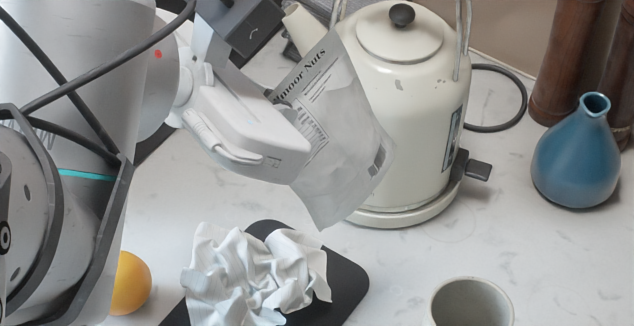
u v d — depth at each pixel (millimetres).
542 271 1280
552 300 1255
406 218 1293
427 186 1284
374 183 1123
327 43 1017
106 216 704
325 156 1054
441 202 1307
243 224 1298
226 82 938
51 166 622
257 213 1309
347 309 1227
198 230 1259
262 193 1329
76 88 656
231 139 873
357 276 1256
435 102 1197
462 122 1265
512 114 1437
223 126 878
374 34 1201
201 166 1350
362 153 1080
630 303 1259
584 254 1299
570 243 1308
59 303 701
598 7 1295
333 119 1046
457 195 1345
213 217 1302
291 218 1307
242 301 1202
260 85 1002
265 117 914
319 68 1024
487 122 1425
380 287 1253
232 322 1180
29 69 700
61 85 684
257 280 1237
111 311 1175
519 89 1466
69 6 701
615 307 1254
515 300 1252
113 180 724
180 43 972
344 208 1108
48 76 699
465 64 1229
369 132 1085
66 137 673
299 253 1221
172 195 1319
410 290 1252
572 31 1319
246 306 1209
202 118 887
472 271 1274
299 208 1318
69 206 644
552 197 1332
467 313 1179
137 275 1174
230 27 886
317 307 1227
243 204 1317
